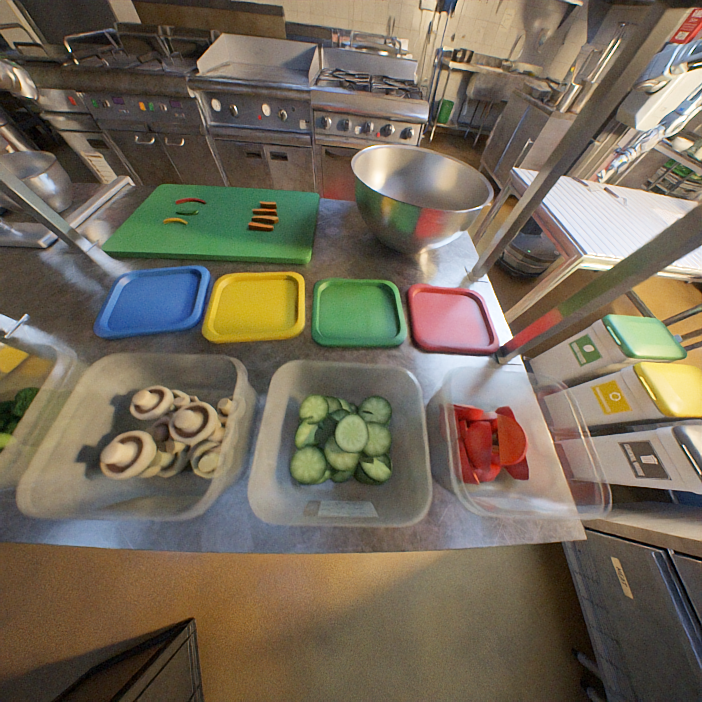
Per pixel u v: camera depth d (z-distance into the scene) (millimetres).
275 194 532
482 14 2705
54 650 663
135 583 773
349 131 1377
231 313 357
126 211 475
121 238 407
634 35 186
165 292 367
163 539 213
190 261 412
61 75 1097
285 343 342
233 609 769
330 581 838
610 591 650
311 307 382
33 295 342
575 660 768
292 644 739
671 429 693
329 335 354
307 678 700
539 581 887
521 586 874
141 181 1644
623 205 1002
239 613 766
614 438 858
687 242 158
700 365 1618
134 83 1137
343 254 461
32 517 208
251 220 469
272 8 1380
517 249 1717
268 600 792
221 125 1350
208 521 225
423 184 509
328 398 266
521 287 1852
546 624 817
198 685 657
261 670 699
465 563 902
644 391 767
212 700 653
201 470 227
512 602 846
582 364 1006
